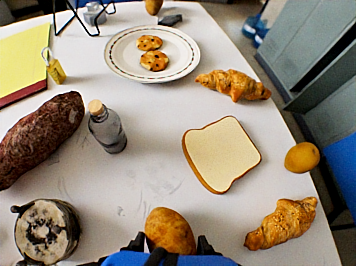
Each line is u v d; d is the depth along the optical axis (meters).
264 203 0.230
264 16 1.758
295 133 1.288
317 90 0.936
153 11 0.387
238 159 0.242
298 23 1.026
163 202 0.208
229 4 2.404
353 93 0.788
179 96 0.291
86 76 0.276
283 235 0.175
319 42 0.921
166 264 0.086
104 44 0.325
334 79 0.814
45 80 0.248
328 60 1.028
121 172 0.215
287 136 0.299
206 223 0.205
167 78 0.285
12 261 0.124
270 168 0.260
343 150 0.418
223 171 0.230
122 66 0.288
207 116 0.282
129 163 0.223
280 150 0.280
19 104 0.223
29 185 0.175
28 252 0.116
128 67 0.292
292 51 1.179
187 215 0.206
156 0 0.379
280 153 0.277
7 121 0.205
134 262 0.087
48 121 0.169
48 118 0.169
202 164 0.229
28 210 0.136
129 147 0.234
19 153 0.146
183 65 0.315
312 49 0.996
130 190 0.207
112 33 0.347
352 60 0.653
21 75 0.242
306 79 1.249
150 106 0.271
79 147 0.218
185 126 0.266
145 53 0.308
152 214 0.168
